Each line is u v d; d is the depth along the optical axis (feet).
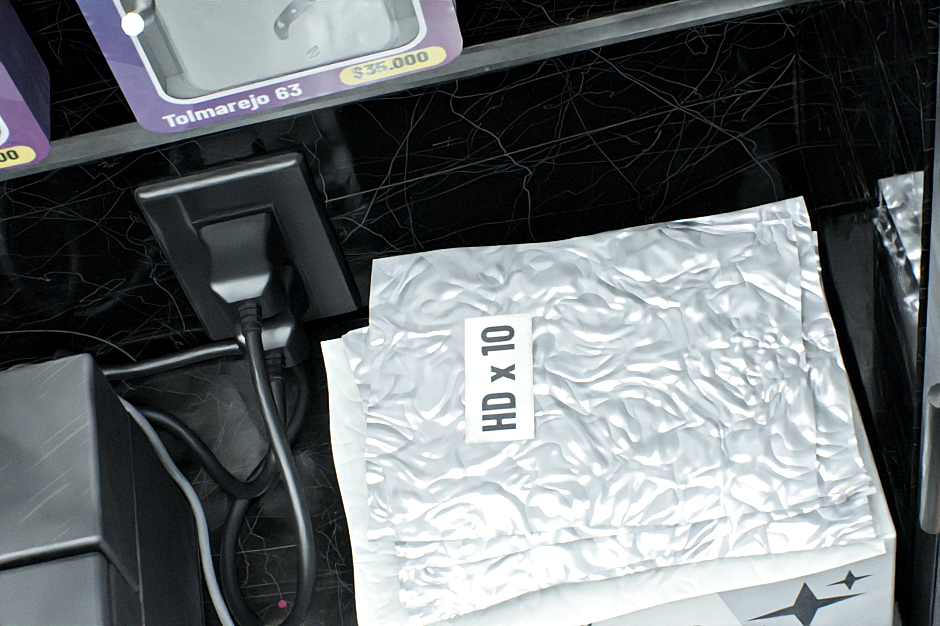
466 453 2.345
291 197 2.722
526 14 2.506
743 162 2.833
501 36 2.535
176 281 2.877
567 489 2.305
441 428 2.370
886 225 2.169
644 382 2.357
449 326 2.432
